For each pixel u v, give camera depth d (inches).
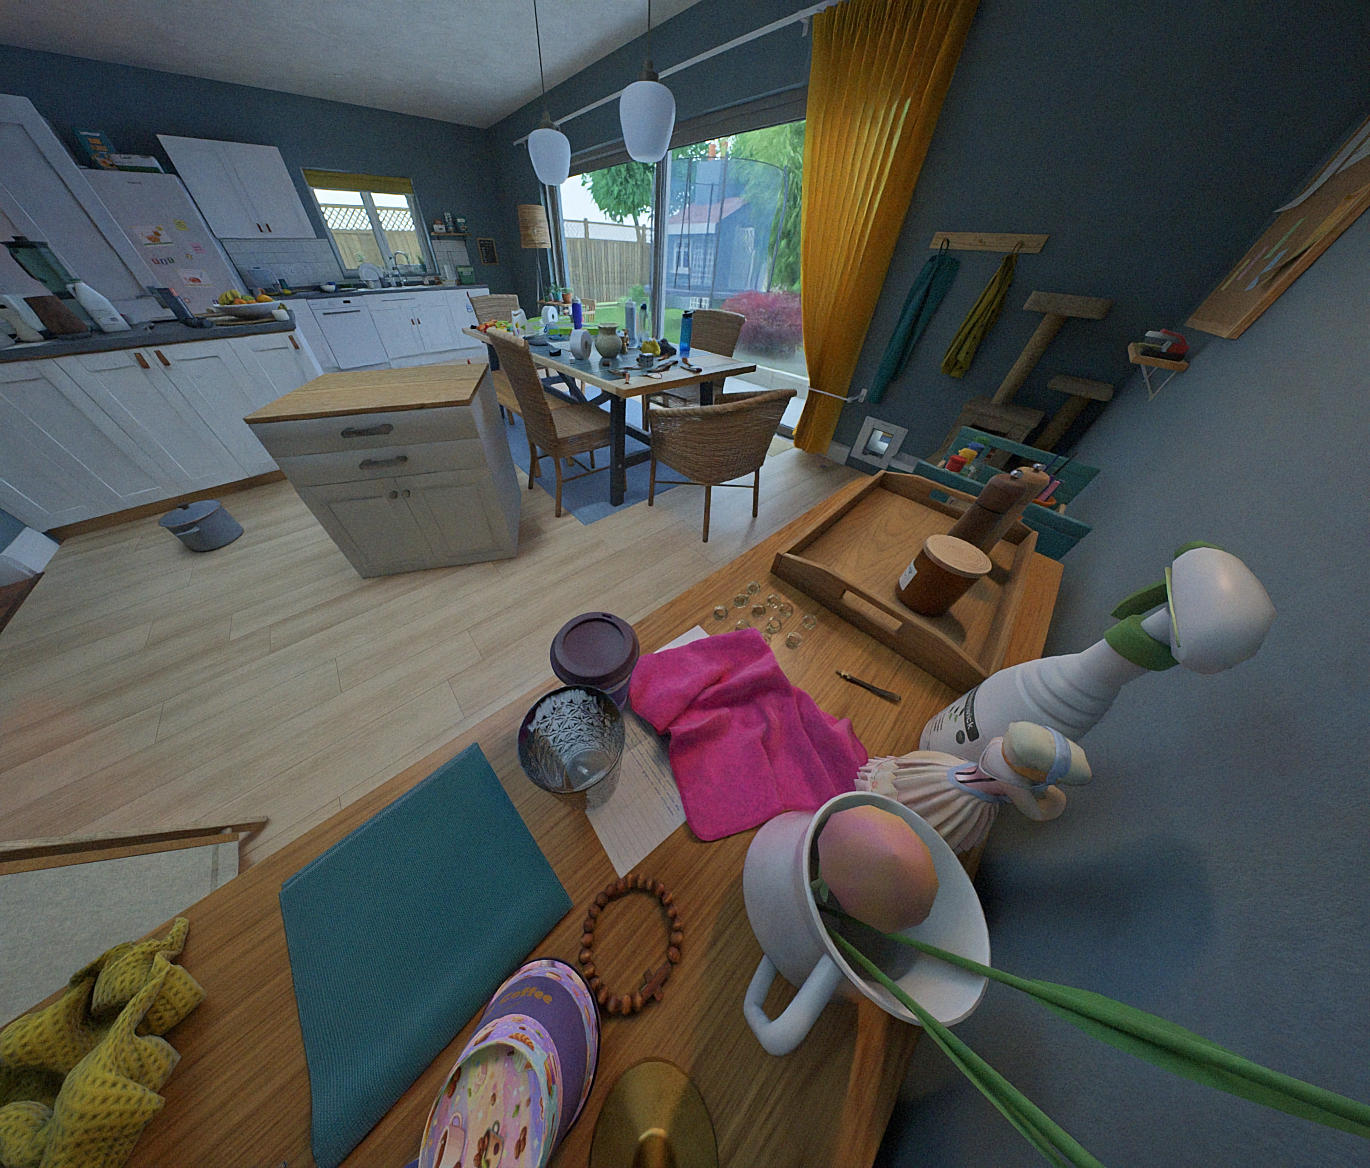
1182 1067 3.40
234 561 65.04
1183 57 41.50
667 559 69.76
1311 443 11.81
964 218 63.93
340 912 9.67
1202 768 8.11
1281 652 8.24
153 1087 6.64
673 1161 6.75
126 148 106.79
